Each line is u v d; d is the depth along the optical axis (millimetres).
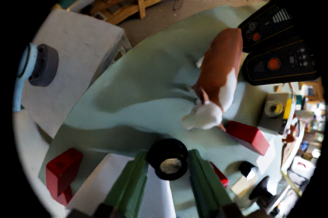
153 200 70
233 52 65
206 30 125
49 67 152
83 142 118
